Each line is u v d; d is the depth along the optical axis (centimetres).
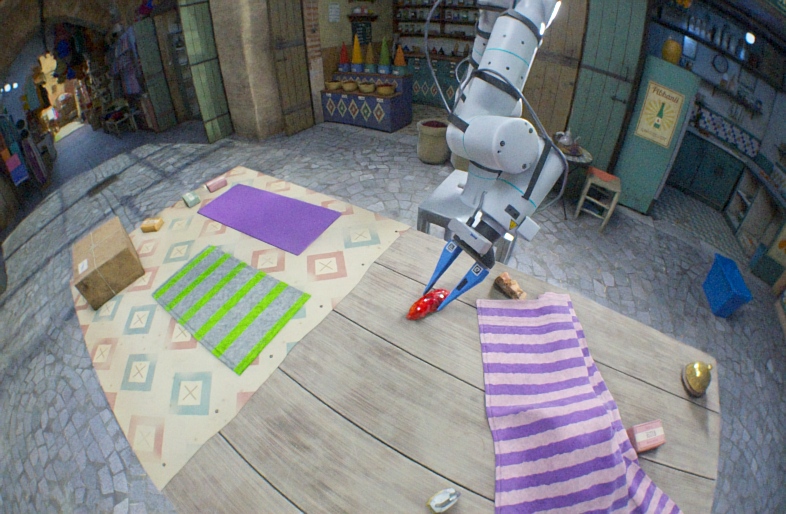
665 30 197.6
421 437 42.6
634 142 195.1
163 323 58.5
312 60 332.6
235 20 254.3
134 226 227.8
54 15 290.4
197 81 309.5
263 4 261.8
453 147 61.6
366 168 280.7
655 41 216.8
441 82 411.4
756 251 153.0
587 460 31.5
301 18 283.9
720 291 127.1
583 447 32.4
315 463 39.4
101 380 45.4
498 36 48.3
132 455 89.8
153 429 40.1
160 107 445.0
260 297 64.4
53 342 127.3
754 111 156.4
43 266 187.8
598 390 44.1
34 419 83.2
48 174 427.9
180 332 57.0
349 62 360.2
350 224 84.3
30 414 84.2
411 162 288.5
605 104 176.1
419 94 444.5
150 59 379.9
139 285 67.4
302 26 297.5
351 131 362.1
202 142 382.0
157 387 46.7
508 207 51.5
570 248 190.3
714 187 227.5
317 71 348.1
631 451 33.2
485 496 34.5
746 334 111.9
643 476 29.6
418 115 410.5
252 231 82.7
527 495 33.2
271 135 368.2
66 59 458.8
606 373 47.1
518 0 46.4
